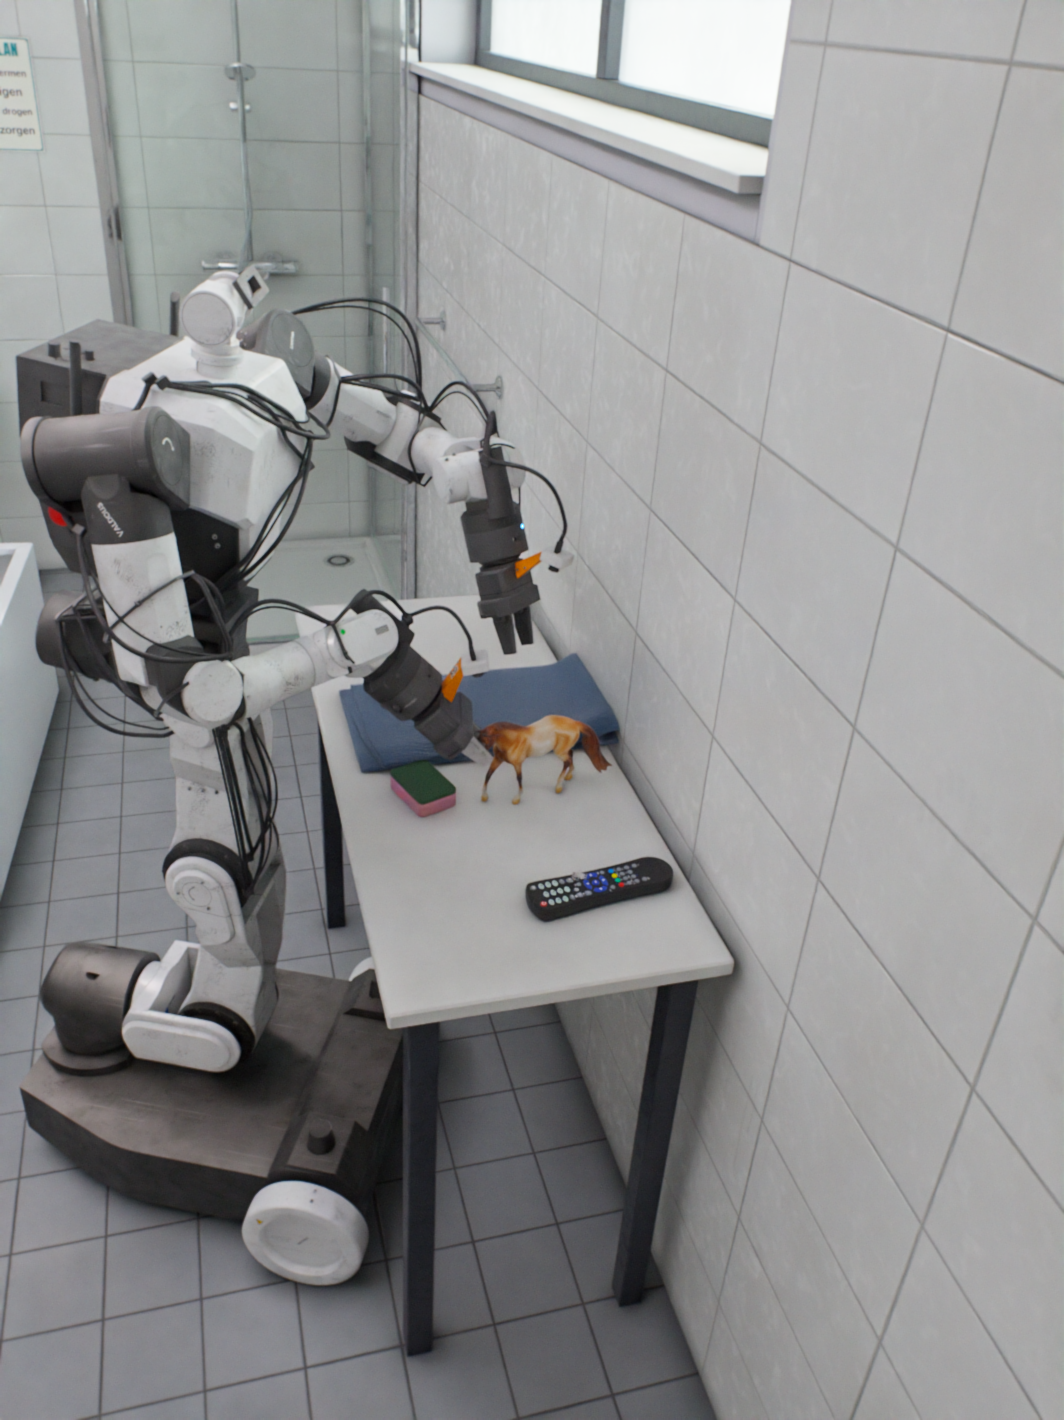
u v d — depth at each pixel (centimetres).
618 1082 209.6
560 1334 187.1
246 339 162.0
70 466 125.6
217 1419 173.2
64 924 261.1
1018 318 91.1
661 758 174.2
